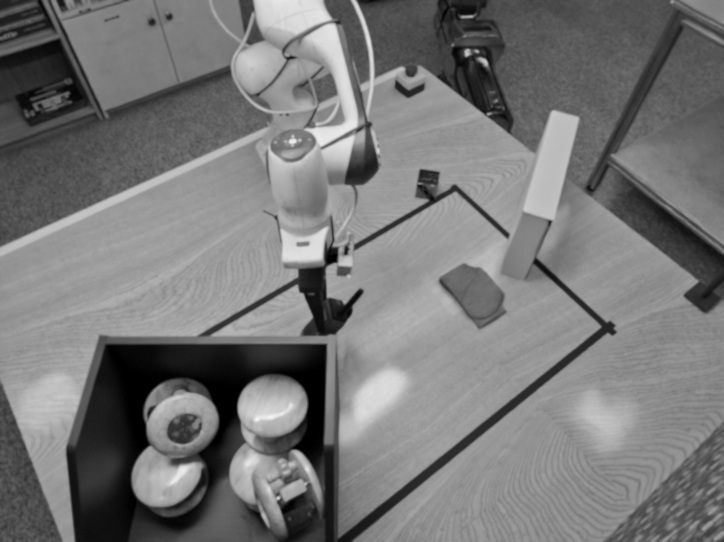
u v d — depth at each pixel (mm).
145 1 2414
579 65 3012
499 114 2178
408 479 1054
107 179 2484
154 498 928
